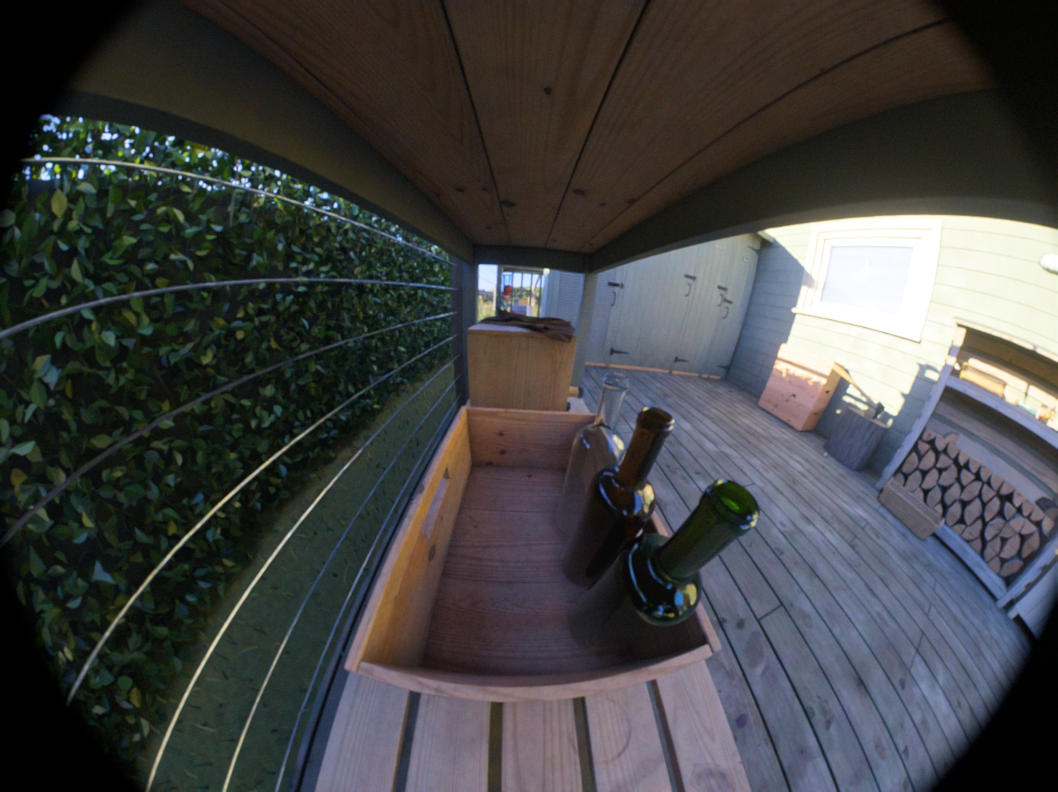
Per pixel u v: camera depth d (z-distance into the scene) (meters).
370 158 0.155
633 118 0.119
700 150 0.133
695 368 2.201
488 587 0.242
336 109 0.080
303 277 0.485
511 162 0.224
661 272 1.743
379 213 0.226
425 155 0.192
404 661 0.110
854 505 0.421
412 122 0.128
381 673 0.065
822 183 0.058
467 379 0.947
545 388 0.498
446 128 0.147
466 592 0.231
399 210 0.249
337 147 0.108
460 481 0.376
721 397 1.683
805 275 1.127
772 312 1.580
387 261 0.971
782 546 0.399
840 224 0.657
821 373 0.938
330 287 0.669
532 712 0.108
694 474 0.767
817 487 0.588
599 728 0.088
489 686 0.074
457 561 0.272
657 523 0.200
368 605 0.103
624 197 0.286
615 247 0.514
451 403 1.243
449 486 0.310
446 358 2.117
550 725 0.095
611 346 2.067
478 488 0.416
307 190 0.379
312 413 0.662
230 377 0.306
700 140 0.118
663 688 0.116
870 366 0.657
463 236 0.574
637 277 1.770
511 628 0.194
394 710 0.084
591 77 0.083
